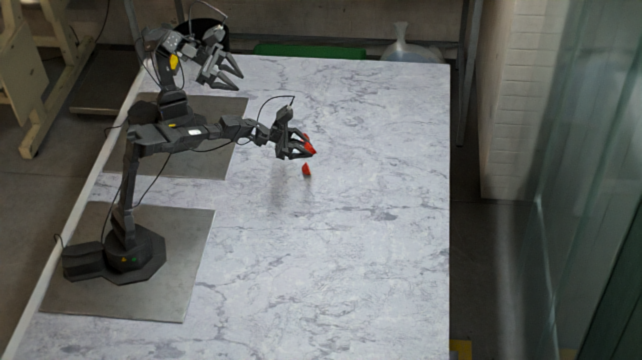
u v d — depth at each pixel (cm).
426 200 234.2
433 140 253.5
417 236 224.1
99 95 384.8
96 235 227.6
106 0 413.1
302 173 244.6
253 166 247.8
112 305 209.2
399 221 228.5
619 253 209.8
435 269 215.1
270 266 218.1
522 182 328.2
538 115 300.4
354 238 224.4
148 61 291.7
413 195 235.9
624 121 214.3
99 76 396.1
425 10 392.9
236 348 199.1
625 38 218.4
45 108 380.5
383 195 236.4
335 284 212.7
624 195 209.9
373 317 204.4
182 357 197.7
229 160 248.8
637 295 191.8
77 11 420.8
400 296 209.0
